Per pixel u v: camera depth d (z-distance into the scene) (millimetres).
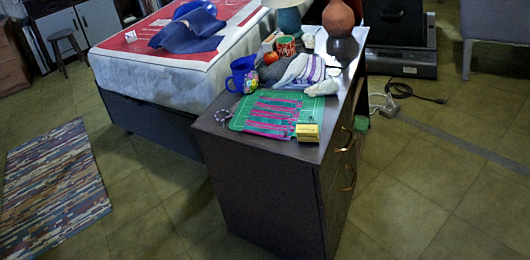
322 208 839
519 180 1051
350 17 1296
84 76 3118
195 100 1255
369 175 1292
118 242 1283
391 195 1175
